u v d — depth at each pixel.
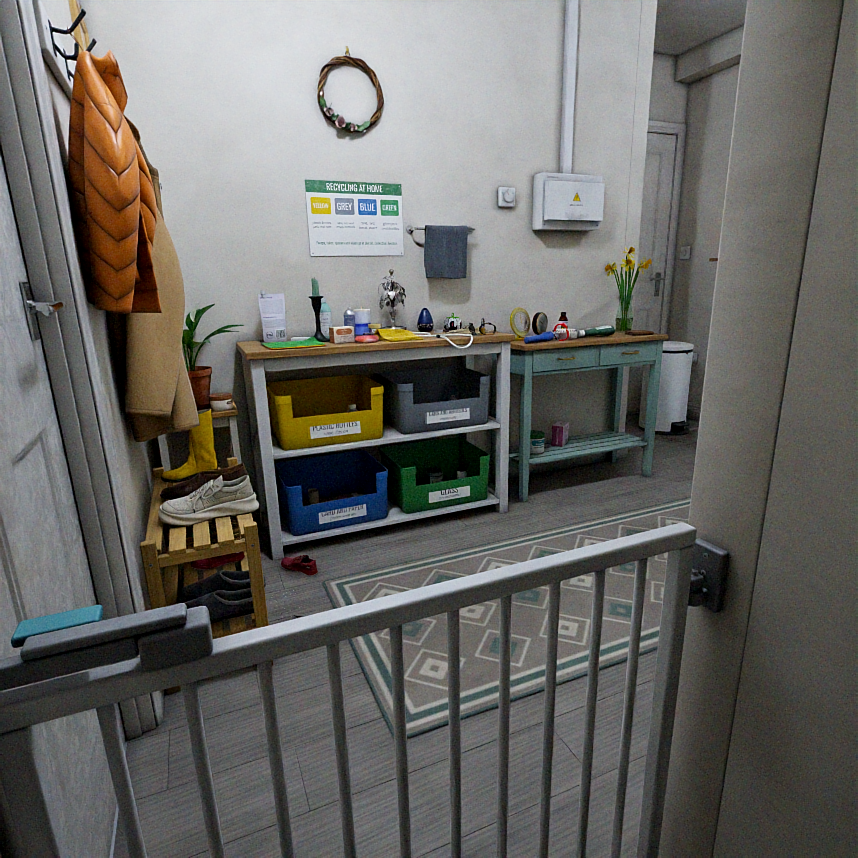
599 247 2.908
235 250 2.224
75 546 1.115
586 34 2.595
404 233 2.480
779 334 0.558
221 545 1.438
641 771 1.217
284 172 2.227
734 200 0.584
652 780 0.721
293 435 2.119
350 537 2.360
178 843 1.083
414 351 2.208
